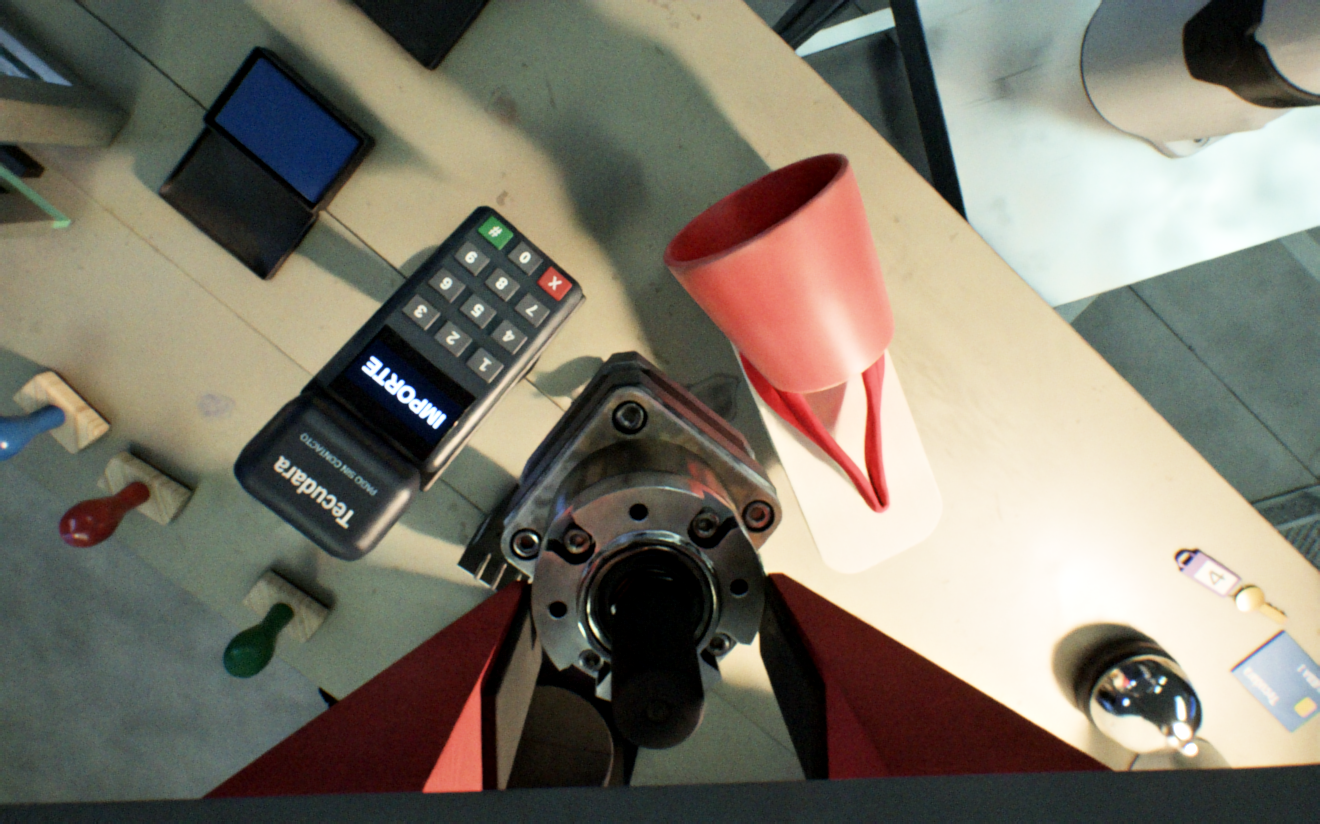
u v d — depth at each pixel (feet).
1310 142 1.775
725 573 0.308
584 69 1.365
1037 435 1.523
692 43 1.355
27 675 5.132
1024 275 1.849
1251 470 4.781
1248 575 1.594
